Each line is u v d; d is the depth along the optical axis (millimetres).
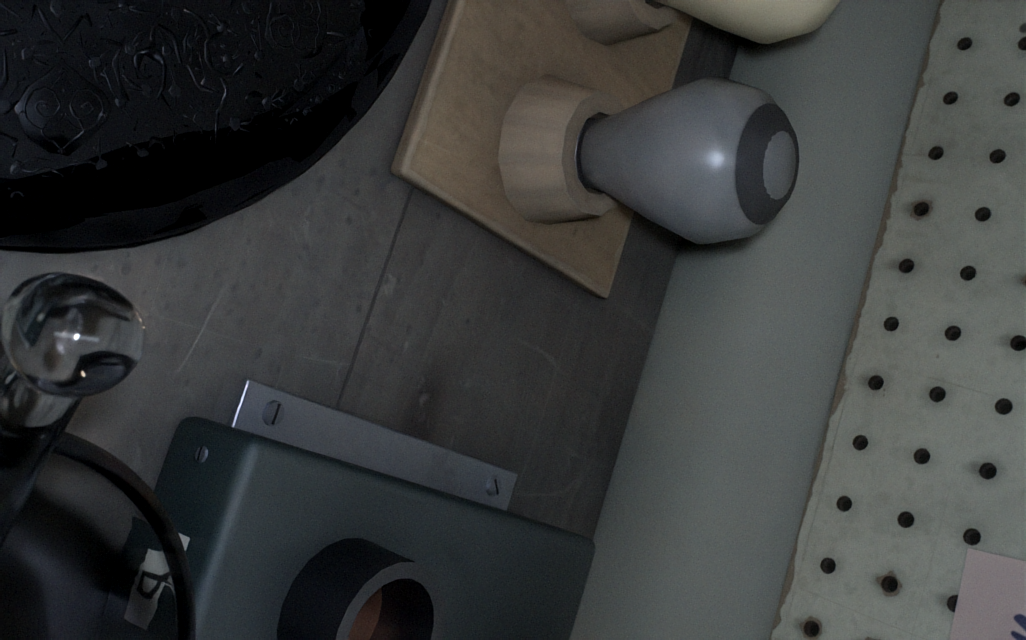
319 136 378
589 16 460
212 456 337
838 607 453
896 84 528
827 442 477
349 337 405
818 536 467
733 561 502
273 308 378
